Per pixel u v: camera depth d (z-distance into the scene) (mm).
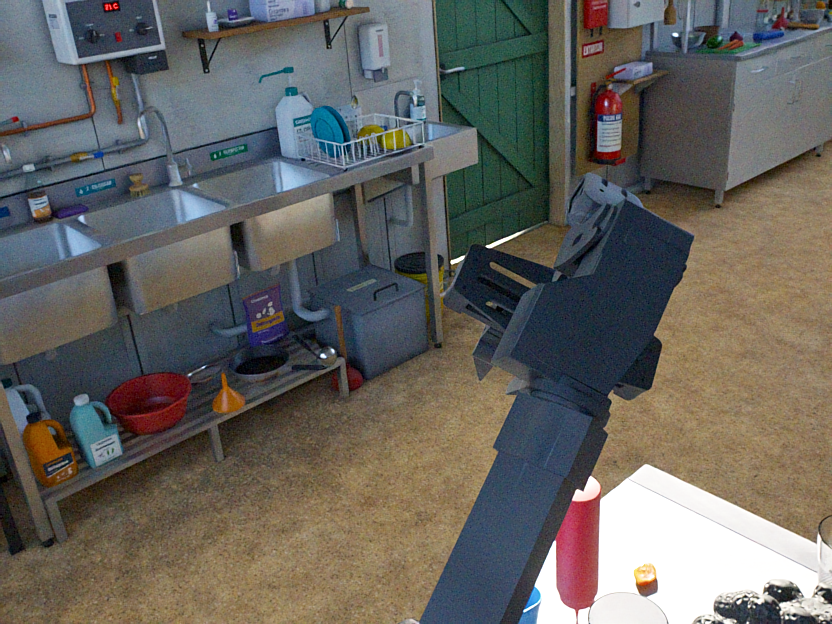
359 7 3240
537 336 420
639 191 5276
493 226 4607
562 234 4719
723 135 4683
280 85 3299
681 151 4922
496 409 3112
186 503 2752
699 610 1028
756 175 4995
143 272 2588
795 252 4206
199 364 3286
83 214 2808
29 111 2701
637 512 1203
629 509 1210
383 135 3074
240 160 3272
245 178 3188
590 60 4551
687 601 1043
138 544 2584
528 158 4647
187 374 3242
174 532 2622
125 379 3271
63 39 2597
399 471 2812
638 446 2826
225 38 3087
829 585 823
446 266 4261
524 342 419
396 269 3761
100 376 3196
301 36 3301
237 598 2336
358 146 3086
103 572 2481
